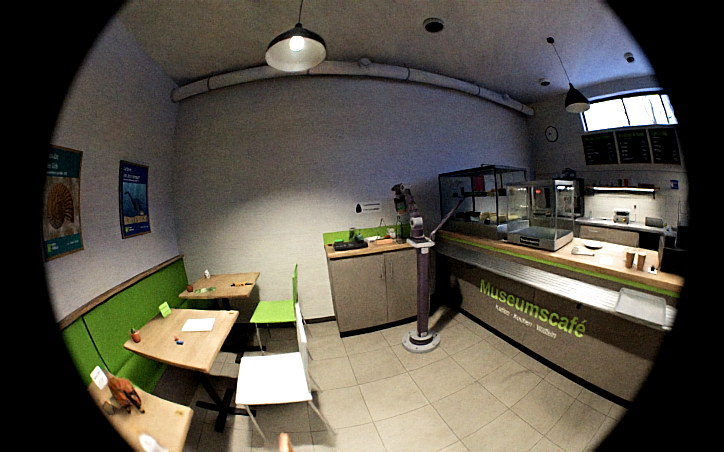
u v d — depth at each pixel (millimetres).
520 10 819
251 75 1731
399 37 1670
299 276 2252
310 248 2265
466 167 2701
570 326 827
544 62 1485
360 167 2340
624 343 315
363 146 2331
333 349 1818
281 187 2145
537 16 780
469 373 1248
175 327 796
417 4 1131
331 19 1332
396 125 2411
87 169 420
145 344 533
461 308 2207
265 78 1847
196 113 1782
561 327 904
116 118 647
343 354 1737
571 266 900
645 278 287
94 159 486
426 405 1031
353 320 1987
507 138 2919
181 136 1756
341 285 1933
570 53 1032
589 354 582
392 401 1122
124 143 843
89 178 457
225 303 1597
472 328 1857
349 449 710
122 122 745
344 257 1923
